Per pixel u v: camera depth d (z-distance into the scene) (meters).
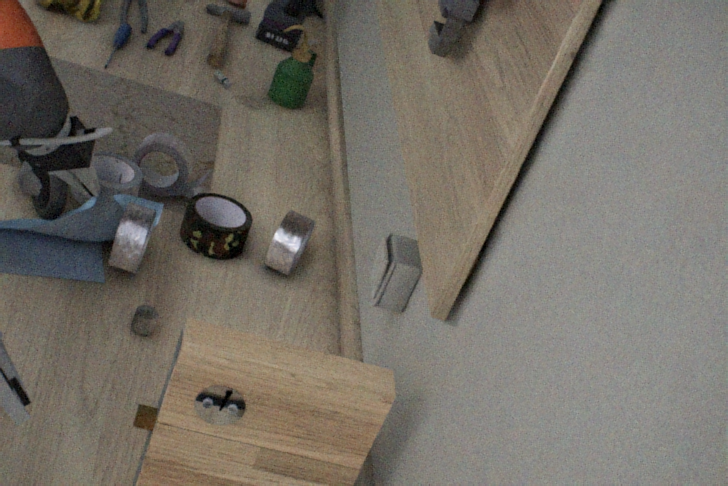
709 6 0.770
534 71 1.011
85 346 1.336
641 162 0.813
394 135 1.626
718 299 0.660
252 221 1.733
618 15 0.928
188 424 1.058
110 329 1.382
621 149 0.853
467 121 1.178
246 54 2.288
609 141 0.879
